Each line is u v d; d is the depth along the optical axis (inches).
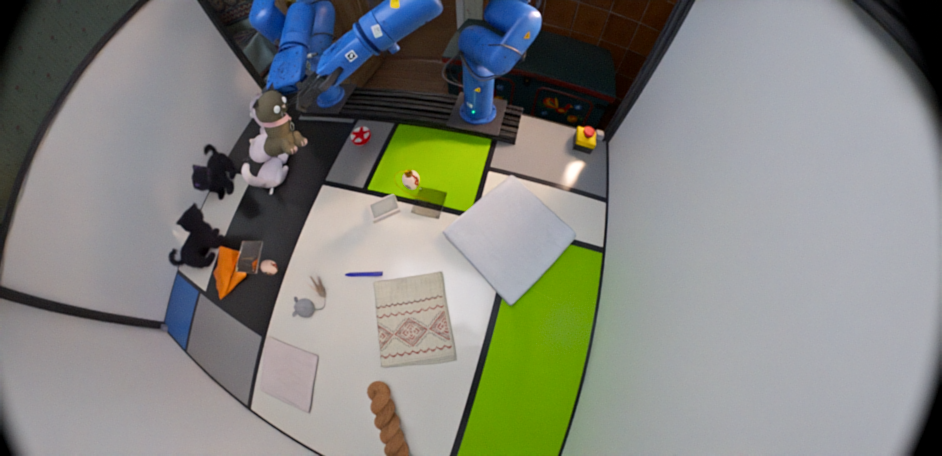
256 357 25.01
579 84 46.28
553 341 25.14
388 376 24.56
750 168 8.56
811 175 4.58
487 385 24.04
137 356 15.40
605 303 24.62
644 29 43.69
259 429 20.33
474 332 25.81
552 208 29.79
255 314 26.76
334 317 26.62
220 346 25.28
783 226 6.25
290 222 30.57
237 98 33.37
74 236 9.69
